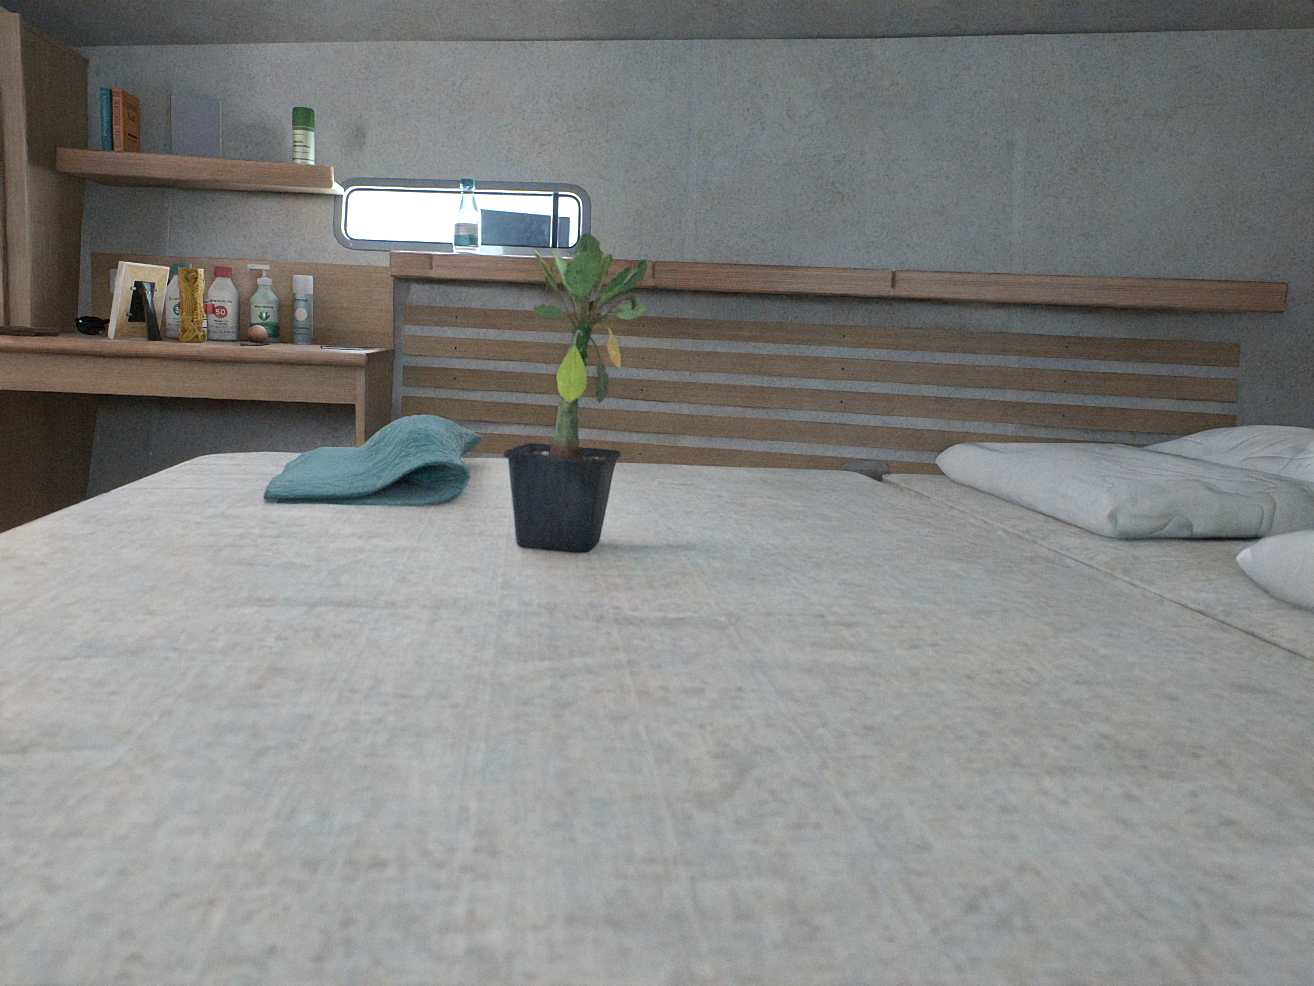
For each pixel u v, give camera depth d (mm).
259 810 444
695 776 501
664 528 1119
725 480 1546
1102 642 772
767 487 1485
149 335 2223
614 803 468
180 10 2500
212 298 2473
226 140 2654
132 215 2658
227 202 2643
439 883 395
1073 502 1271
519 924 372
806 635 743
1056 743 563
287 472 1274
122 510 1092
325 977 337
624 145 2514
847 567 981
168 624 691
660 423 2476
